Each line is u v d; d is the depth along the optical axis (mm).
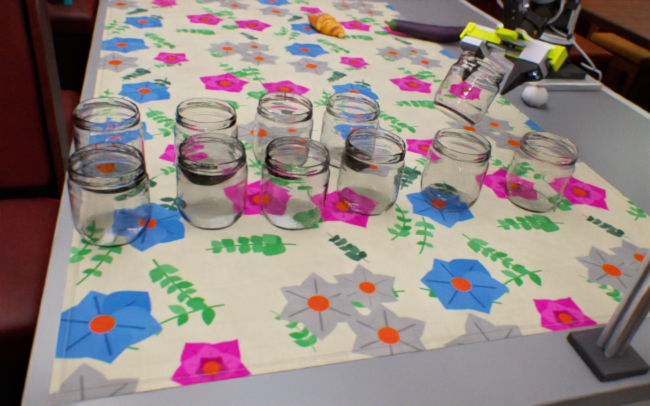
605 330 584
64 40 2425
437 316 617
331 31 1393
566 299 668
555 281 694
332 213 757
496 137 1026
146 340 539
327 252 686
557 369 575
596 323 640
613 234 801
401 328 595
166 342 540
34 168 1244
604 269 728
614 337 572
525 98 1172
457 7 1833
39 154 1236
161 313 570
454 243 734
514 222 795
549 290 678
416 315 614
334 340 569
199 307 583
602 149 1043
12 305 1004
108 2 1407
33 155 1230
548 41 1281
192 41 1247
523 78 900
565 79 1302
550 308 651
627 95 2988
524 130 1069
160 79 1053
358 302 619
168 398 490
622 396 575
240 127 932
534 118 1127
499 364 571
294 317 588
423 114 1072
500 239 755
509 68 1321
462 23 1672
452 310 628
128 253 639
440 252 714
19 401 1087
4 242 1138
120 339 536
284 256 669
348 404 508
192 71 1105
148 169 790
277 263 657
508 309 641
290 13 1529
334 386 523
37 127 1208
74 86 2546
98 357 516
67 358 510
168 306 579
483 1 3607
